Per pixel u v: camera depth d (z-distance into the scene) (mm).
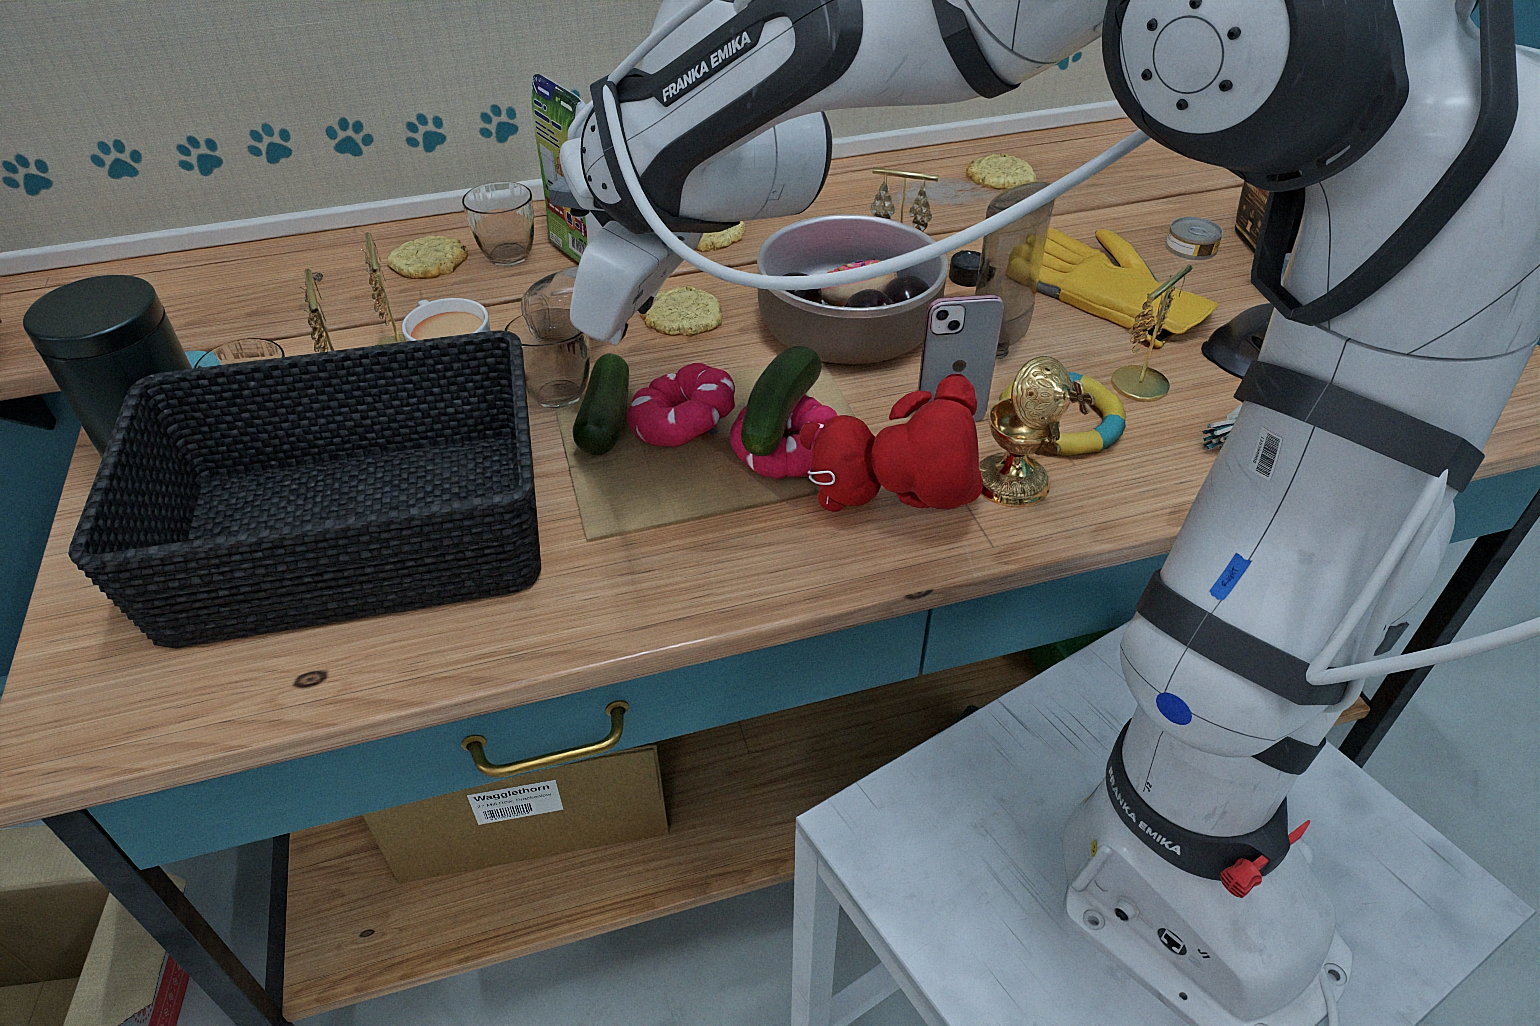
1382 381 463
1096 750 924
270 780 871
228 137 1283
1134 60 417
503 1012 1404
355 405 994
